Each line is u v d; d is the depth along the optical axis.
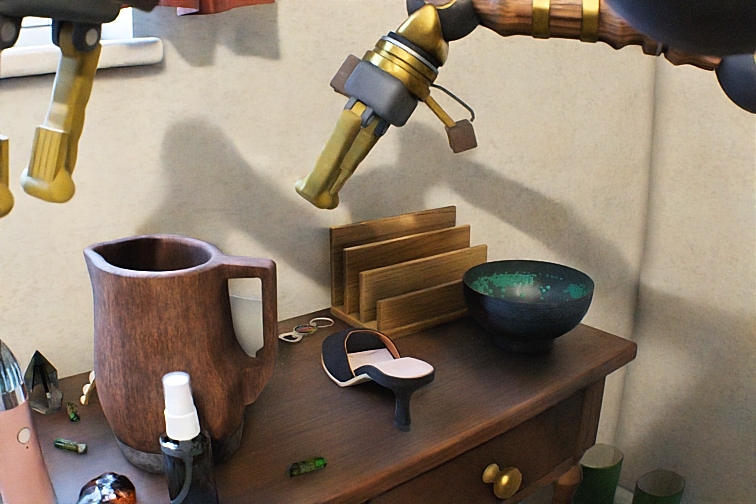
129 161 0.724
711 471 1.393
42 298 0.691
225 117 0.786
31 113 0.642
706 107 1.282
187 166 0.770
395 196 0.976
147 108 0.723
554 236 1.238
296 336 0.797
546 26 0.571
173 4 0.622
